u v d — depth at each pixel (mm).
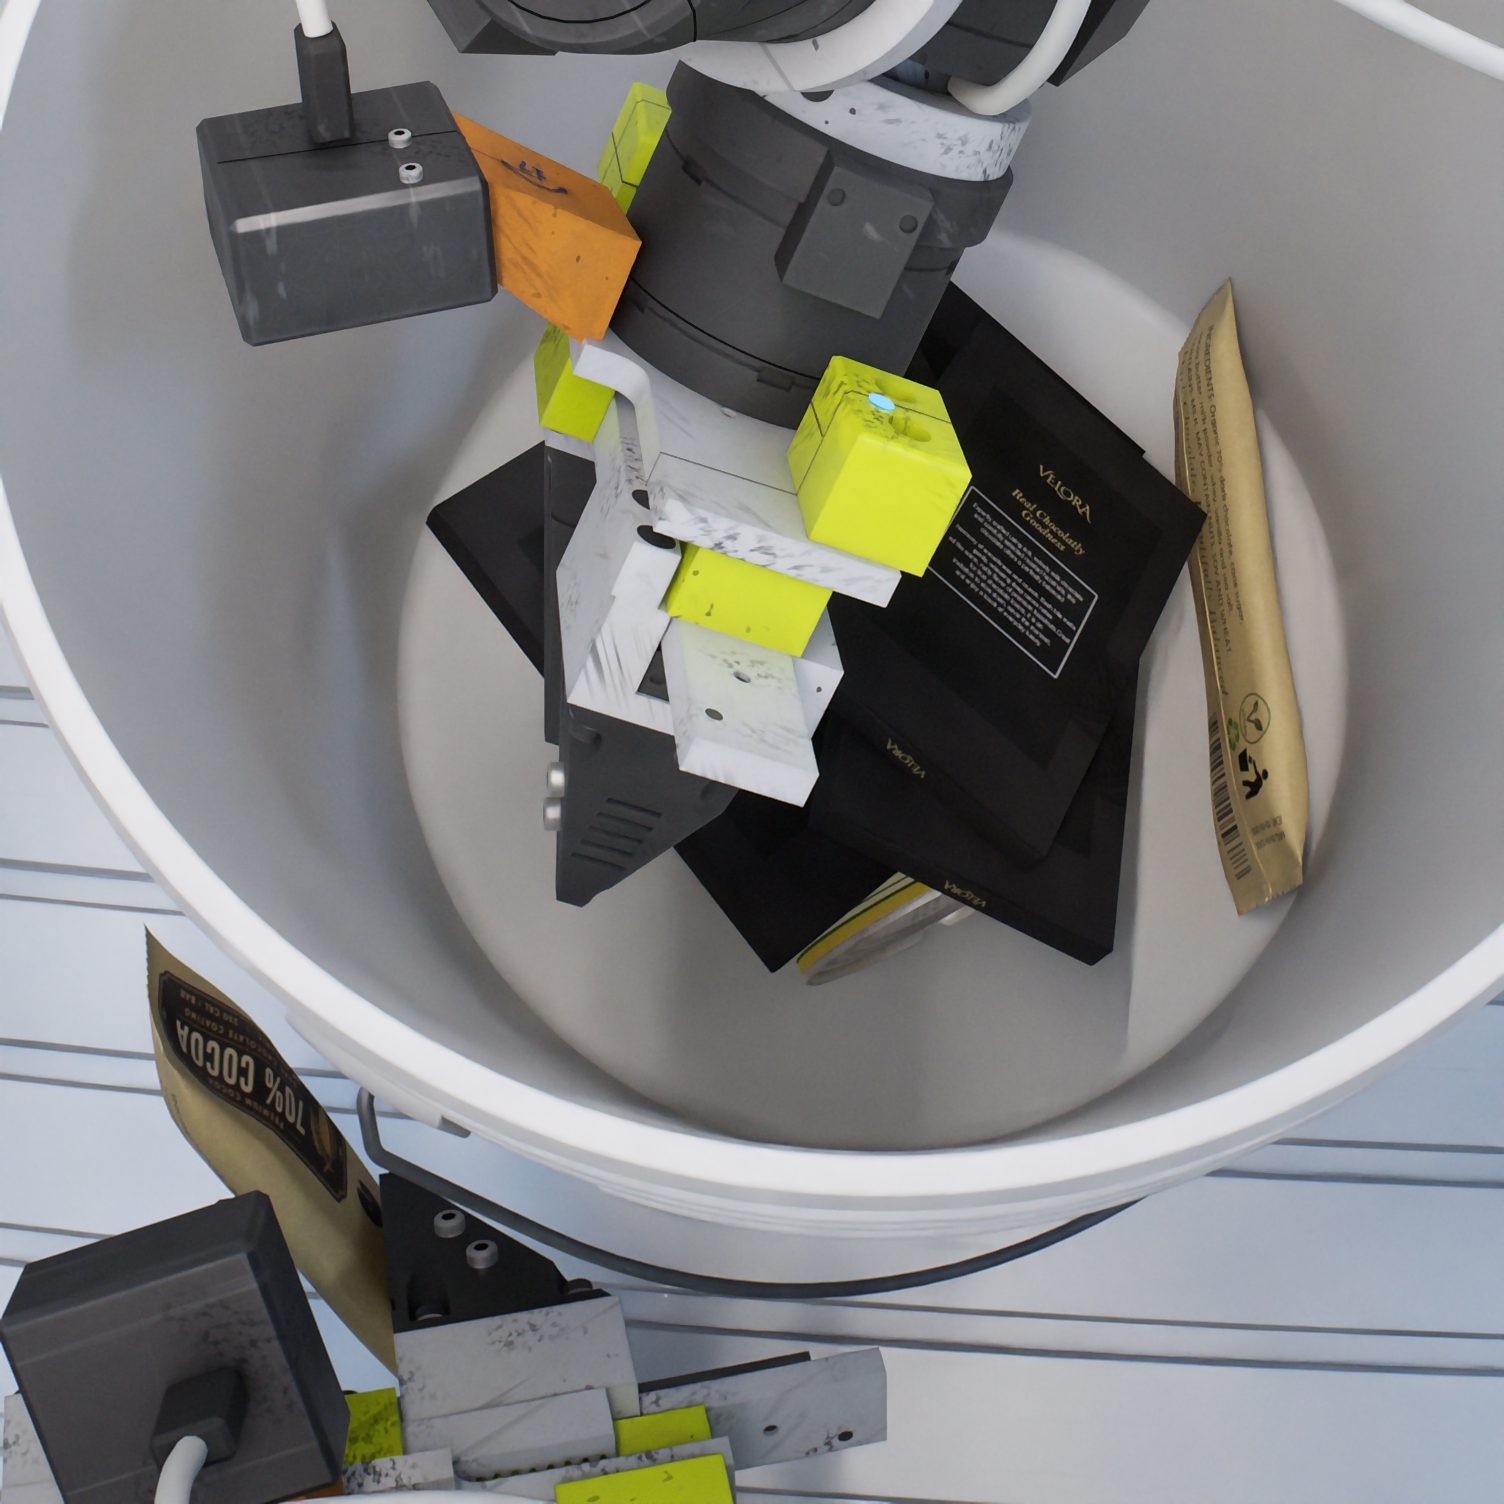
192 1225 411
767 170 451
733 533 423
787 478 446
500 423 781
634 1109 526
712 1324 697
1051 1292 689
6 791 744
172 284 536
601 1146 376
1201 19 645
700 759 398
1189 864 729
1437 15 562
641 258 469
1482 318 599
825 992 715
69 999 721
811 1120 702
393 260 435
